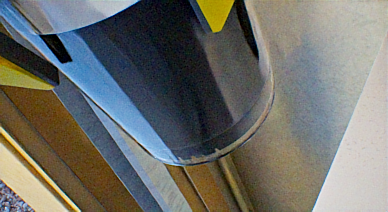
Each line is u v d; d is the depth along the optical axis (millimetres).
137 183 486
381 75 304
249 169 756
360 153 260
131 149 391
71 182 465
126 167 466
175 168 592
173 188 457
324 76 491
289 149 641
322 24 438
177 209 469
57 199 467
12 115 395
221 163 703
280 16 460
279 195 769
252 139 676
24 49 108
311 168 647
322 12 427
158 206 527
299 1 432
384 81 299
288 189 734
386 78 300
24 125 407
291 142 625
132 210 550
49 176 433
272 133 634
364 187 241
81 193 479
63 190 450
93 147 478
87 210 491
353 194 241
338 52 454
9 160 441
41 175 444
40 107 414
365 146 263
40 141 424
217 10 99
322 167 630
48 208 612
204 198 669
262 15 472
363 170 250
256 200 836
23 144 409
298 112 564
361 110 286
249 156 722
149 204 511
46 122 422
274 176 727
